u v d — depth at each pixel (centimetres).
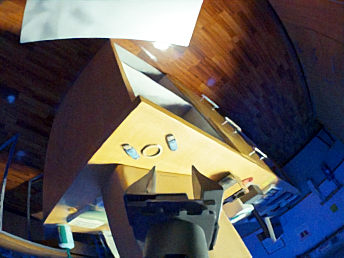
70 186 39.9
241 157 55.9
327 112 184.3
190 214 15.4
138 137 36.4
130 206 15.7
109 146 35.5
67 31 22.4
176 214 15.5
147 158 41.4
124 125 33.4
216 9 102.7
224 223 39.8
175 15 26.7
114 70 51.8
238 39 124.9
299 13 80.2
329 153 274.3
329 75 115.5
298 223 254.2
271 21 118.4
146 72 111.0
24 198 165.6
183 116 87.5
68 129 61.3
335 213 203.4
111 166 39.5
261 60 145.5
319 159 287.7
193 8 26.4
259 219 97.2
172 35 29.4
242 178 68.7
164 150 41.4
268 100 185.2
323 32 75.9
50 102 110.8
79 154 42.2
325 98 159.3
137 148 38.3
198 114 81.6
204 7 99.9
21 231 153.1
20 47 74.9
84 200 45.7
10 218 154.8
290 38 125.0
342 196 209.8
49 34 21.3
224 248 31.2
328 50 88.4
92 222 53.4
